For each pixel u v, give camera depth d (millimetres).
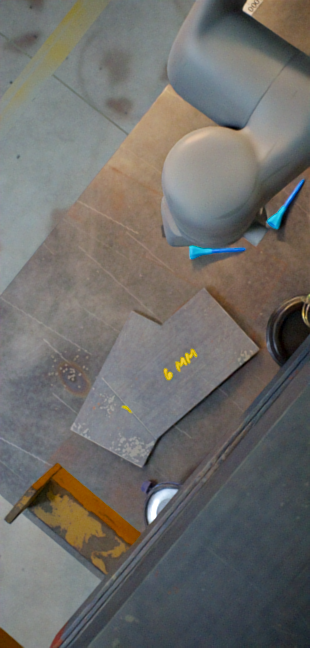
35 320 1032
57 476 658
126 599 295
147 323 1006
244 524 288
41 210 1925
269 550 287
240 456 301
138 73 1897
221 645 289
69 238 1026
